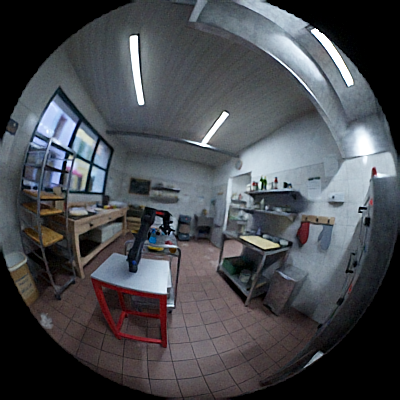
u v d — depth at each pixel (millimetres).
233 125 1974
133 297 847
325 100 364
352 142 430
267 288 1180
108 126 2078
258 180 2212
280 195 1637
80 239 1571
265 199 1966
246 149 2706
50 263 442
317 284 658
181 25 279
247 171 2608
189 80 1079
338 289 349
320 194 956
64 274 684
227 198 3431
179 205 4338
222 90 1196
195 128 2280
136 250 619
